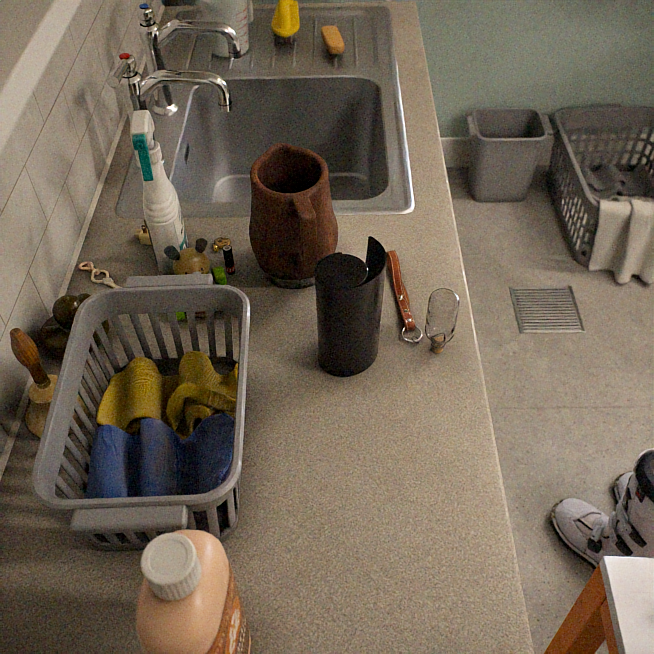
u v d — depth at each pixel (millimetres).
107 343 914
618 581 726
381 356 982
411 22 1643
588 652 862
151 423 826
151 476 793
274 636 736
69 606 761
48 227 1034
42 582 780
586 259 2363
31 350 828
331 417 916
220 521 819
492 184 2560
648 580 726
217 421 817
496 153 2456
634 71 2498
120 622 749
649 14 2350
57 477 749
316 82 1495
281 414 921
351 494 842
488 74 2509
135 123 920
